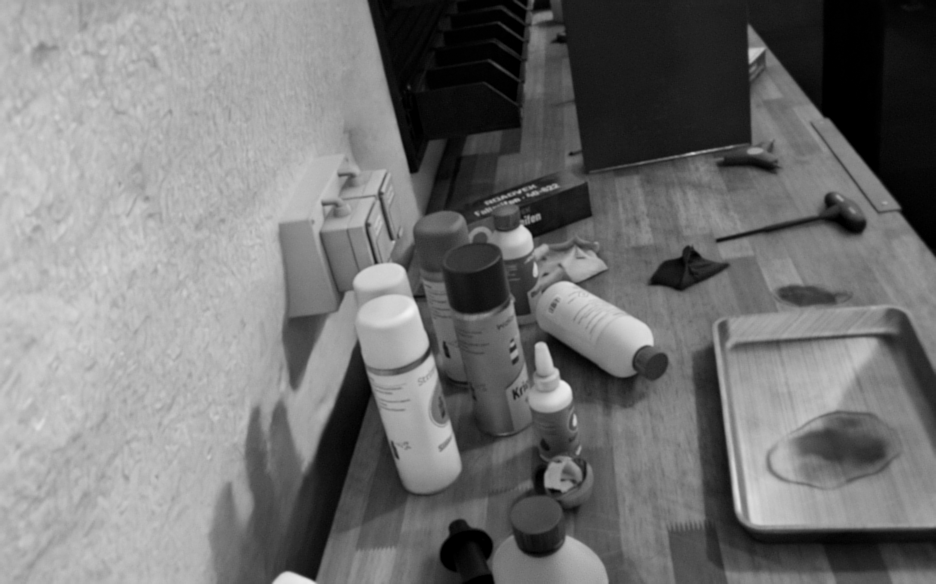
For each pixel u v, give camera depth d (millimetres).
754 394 911
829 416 861
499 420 919
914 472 777
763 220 1236
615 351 941
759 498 785
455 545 758
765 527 718
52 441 516
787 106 1594
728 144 1469
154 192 646
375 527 847
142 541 681
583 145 1468
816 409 873
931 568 689
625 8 1356
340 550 829
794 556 724
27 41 438
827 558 716
